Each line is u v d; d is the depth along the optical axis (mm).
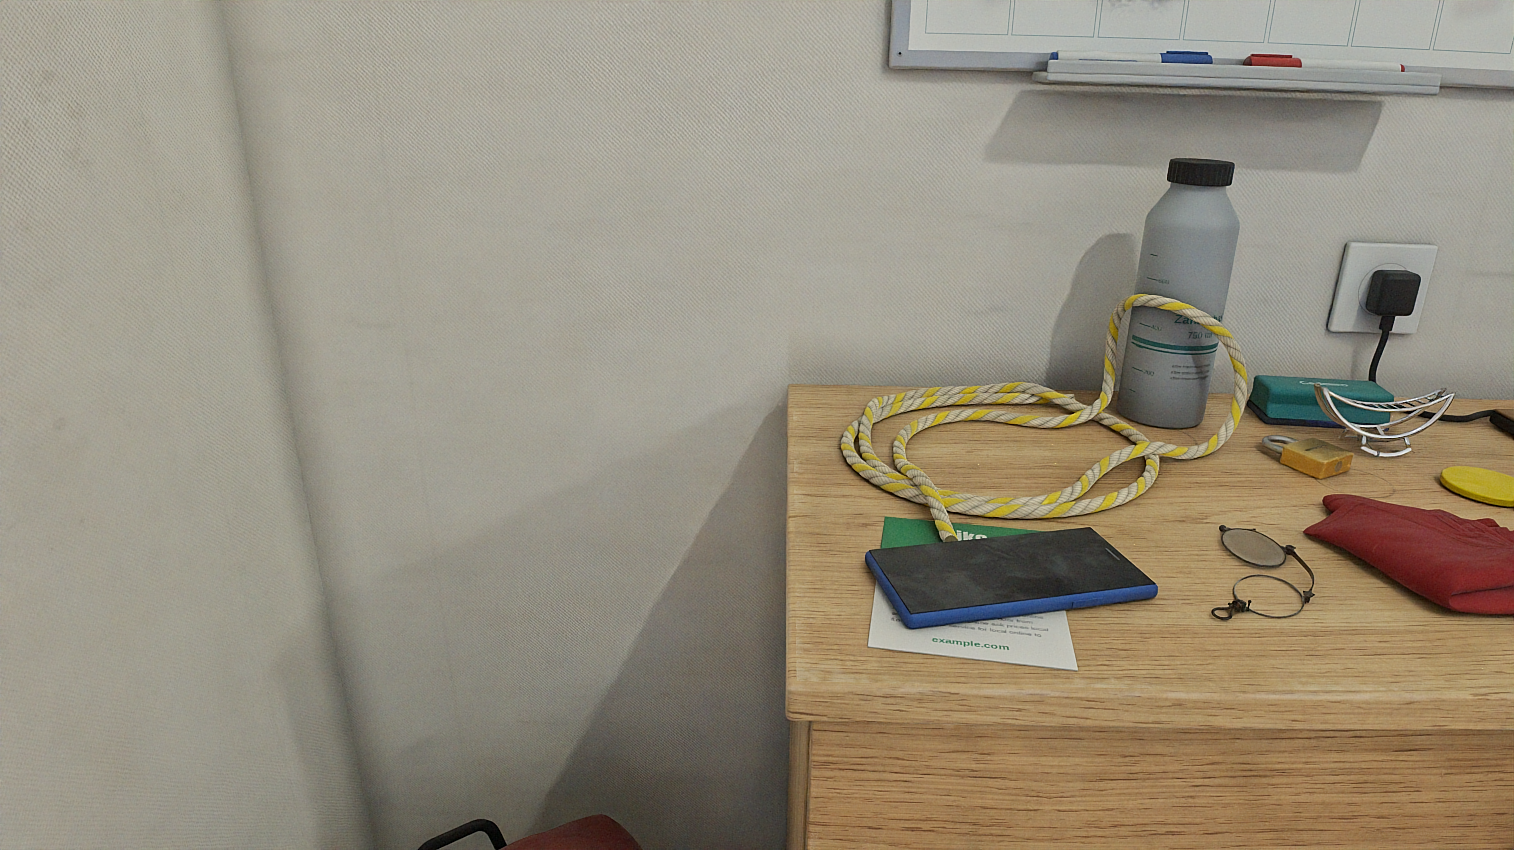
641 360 874
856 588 520
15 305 565
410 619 988
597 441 905
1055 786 469
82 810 626
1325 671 448
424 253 842
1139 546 568
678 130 797
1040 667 451
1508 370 850
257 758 852
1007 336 854
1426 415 782
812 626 484
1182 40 746
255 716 849
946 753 463
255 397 843
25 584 577
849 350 864
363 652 1006
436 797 1079
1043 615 493
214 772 784
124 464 669
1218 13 737
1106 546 545
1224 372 860
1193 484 655
